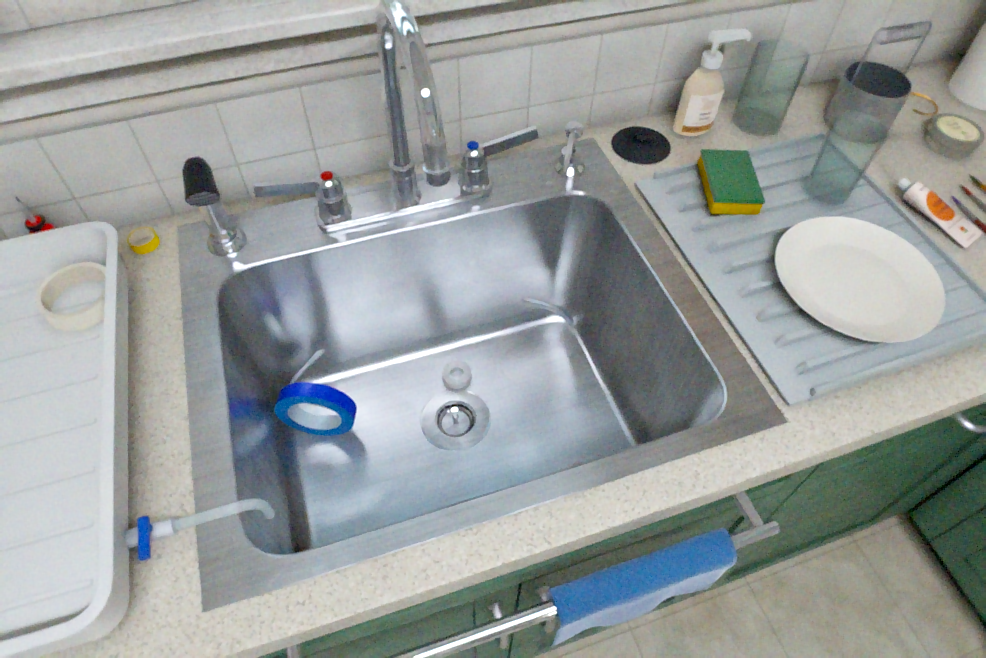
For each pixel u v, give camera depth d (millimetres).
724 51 1019
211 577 618
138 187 870
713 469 693
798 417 732
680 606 1466
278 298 922
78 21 730
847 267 834
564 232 1013
